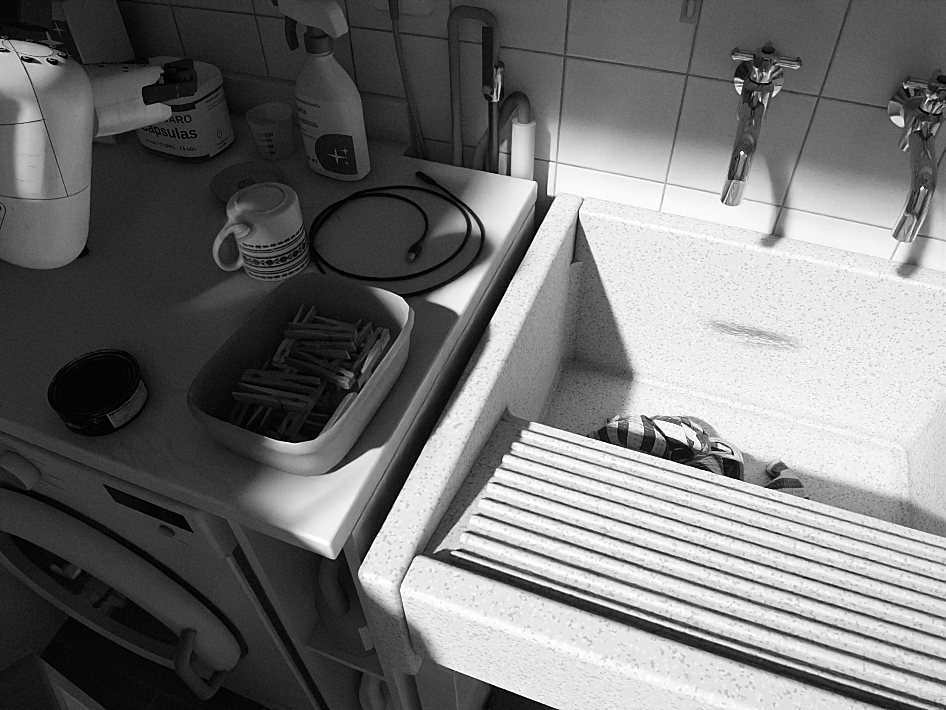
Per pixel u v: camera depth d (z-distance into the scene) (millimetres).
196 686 916
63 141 410
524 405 931
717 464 922
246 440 586
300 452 564
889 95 745
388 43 925
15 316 763
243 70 1041
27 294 788
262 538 748
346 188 924
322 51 822
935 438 922
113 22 955
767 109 735
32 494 911
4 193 410
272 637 916
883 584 632
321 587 787
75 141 418
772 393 1045
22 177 407
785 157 837
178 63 648
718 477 752
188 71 654
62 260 457
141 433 647
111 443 640
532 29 843
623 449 780
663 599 601
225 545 743
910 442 999
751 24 749
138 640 1125
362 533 632
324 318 718
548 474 734
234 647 971
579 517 682
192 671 895
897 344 909
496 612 566
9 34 476
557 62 861
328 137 890
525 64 877
